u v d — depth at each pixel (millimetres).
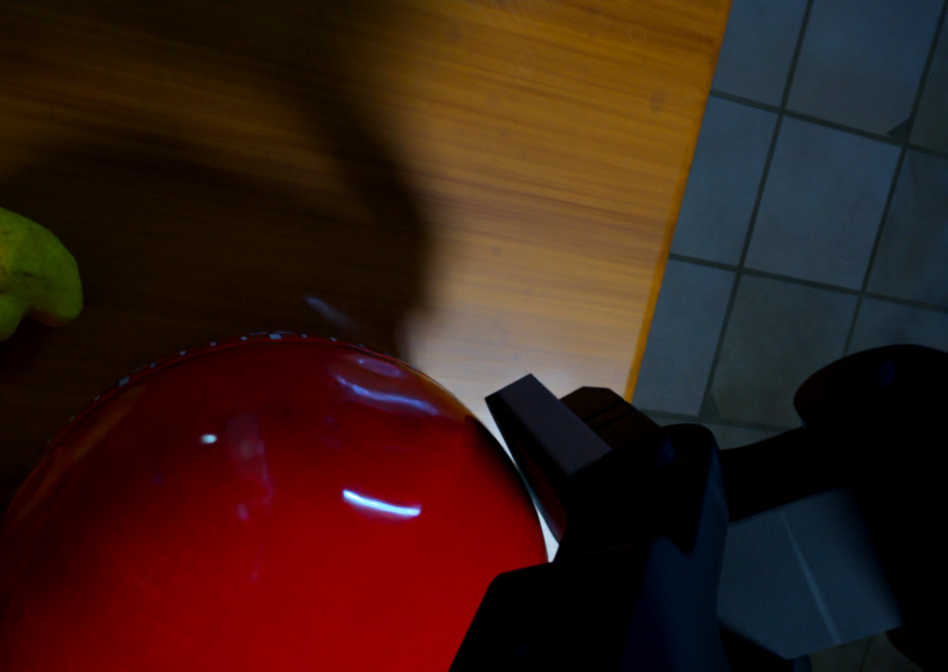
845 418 77
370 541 101
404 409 113
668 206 163
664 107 158
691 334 1259
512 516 116
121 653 96
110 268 137
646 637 57
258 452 101
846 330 1338
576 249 159
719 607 83
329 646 98
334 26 139
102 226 135
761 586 82
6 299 121
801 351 1323
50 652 98
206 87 135
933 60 1278
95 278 136
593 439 98
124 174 134
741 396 1309
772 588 82
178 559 97
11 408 137
